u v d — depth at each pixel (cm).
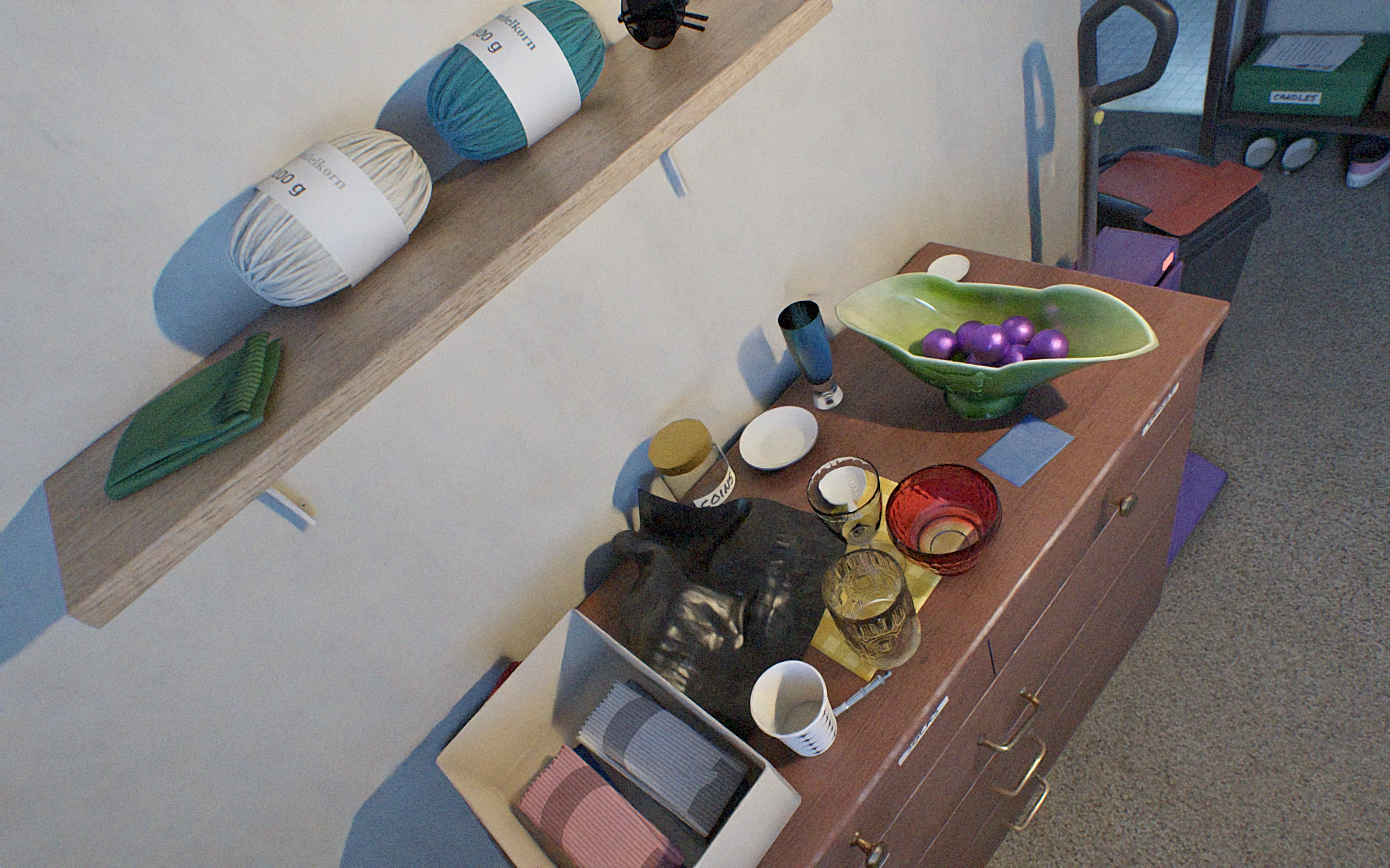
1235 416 172.2
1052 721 114.2
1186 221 145.3
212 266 54.1
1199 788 130.4
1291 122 200.1
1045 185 132.6
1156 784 133.0
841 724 70.7
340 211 49.6
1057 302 81.0
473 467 75.4
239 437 45.7
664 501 88.0
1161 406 87.1
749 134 82.9
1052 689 105.9
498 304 70.4
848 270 104.1
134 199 49.8
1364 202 197.7
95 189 48.3
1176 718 138.3
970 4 99.8
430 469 72.3
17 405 49.8
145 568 41.7
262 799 73.7
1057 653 99.6
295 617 68.8
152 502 44.4
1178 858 125.3
